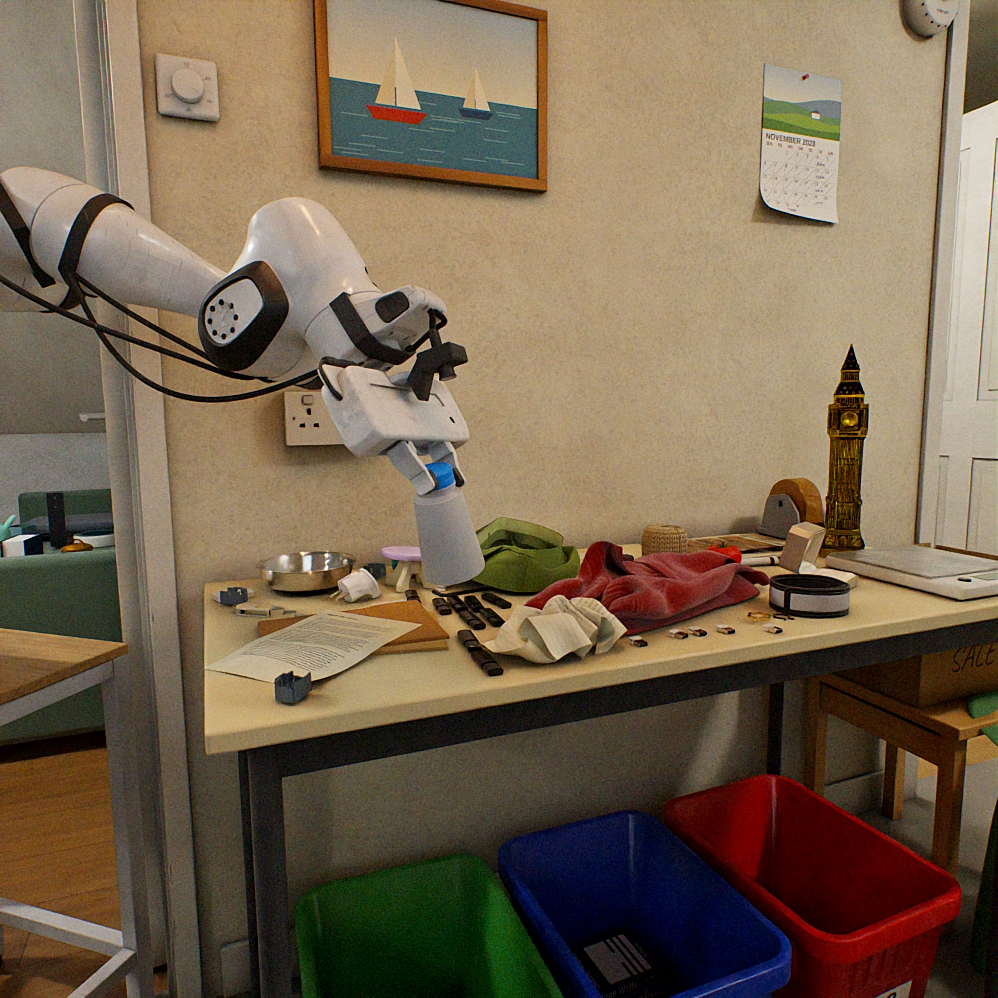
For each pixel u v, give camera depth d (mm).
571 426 1389
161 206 1089
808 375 1593
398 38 1173
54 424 3938
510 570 1049
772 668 896
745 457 1554
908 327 1688
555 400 1370
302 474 1212
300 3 1128
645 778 1552
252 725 637
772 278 1526
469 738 751
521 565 1041
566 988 1065
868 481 1697
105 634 2146
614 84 1341
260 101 1123
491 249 1289
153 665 1159
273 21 1117
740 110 1450
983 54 2690
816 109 1517
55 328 3339
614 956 1235
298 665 771
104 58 1067
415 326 681
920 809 1815
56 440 4013
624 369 1418
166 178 1088
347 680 738
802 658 913
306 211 679
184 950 1215
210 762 1210
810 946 1054
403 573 1094
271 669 760
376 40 1161
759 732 1659
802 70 1494
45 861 1640
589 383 1393
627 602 858
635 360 1425
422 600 1040
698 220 1442
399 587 1080
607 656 801
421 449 714
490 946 1148
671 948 1261
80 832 1752
